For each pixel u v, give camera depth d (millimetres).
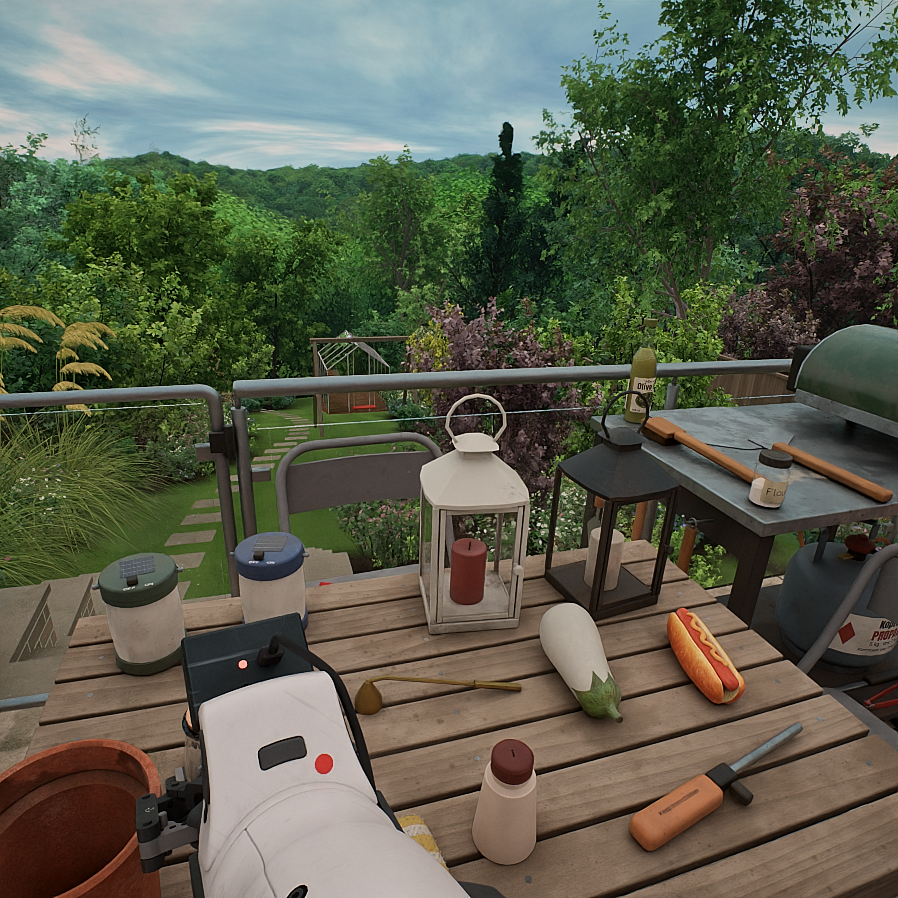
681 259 10131
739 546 1109
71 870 475
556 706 720
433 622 829
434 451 1428
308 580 2245
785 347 8957
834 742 680
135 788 462
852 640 1521
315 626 845
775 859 545
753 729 693
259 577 760
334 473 1380
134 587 696
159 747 643
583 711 714
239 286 20476
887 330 1459
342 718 288
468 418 4493
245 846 233
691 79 9908
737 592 1109
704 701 734
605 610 878
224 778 257
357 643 815
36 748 628
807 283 18643
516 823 521
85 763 467
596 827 573
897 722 1606
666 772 635
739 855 548
